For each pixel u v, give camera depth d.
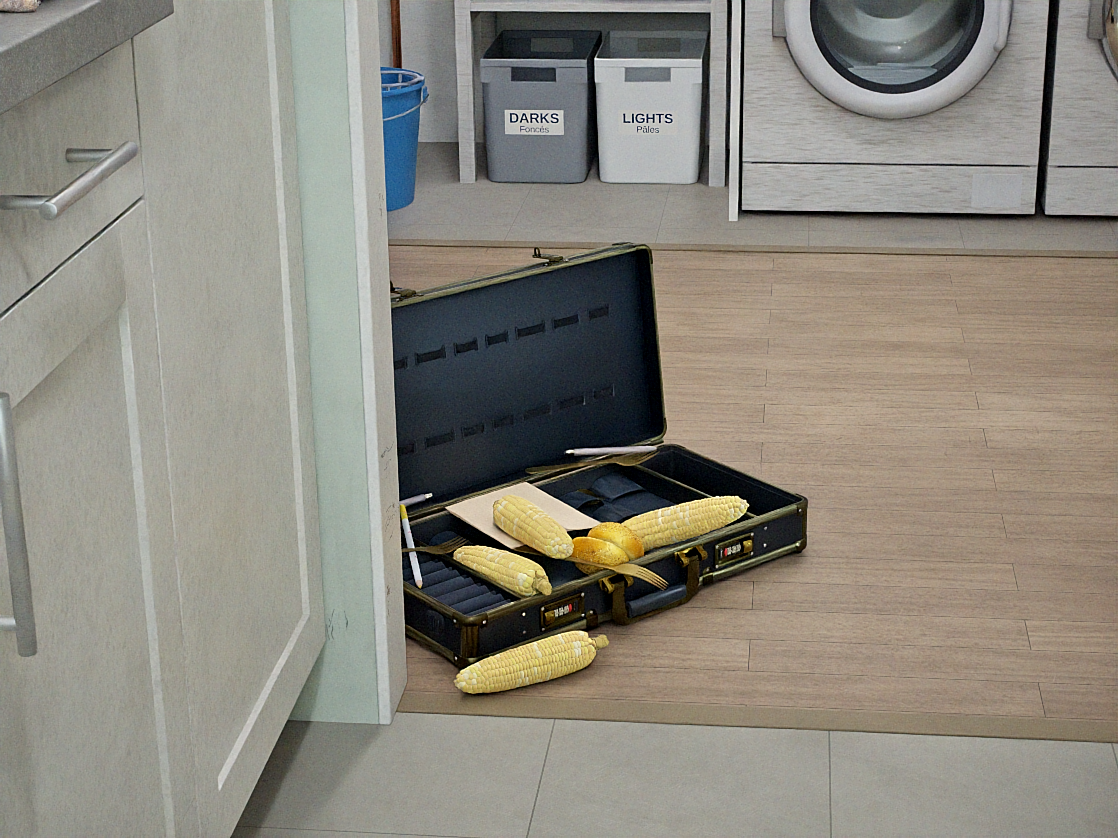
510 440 2.801
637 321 2.909
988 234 4.203
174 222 1.714
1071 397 3.303
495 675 2.378
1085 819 2.127
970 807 2.152
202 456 1.814
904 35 4.583
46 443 1.432
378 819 2.147
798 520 2.728
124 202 1.560
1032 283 3.885
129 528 1.618
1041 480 2.981
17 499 1.242
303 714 2.343
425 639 2.493
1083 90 4.183
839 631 2.538
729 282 3.919
